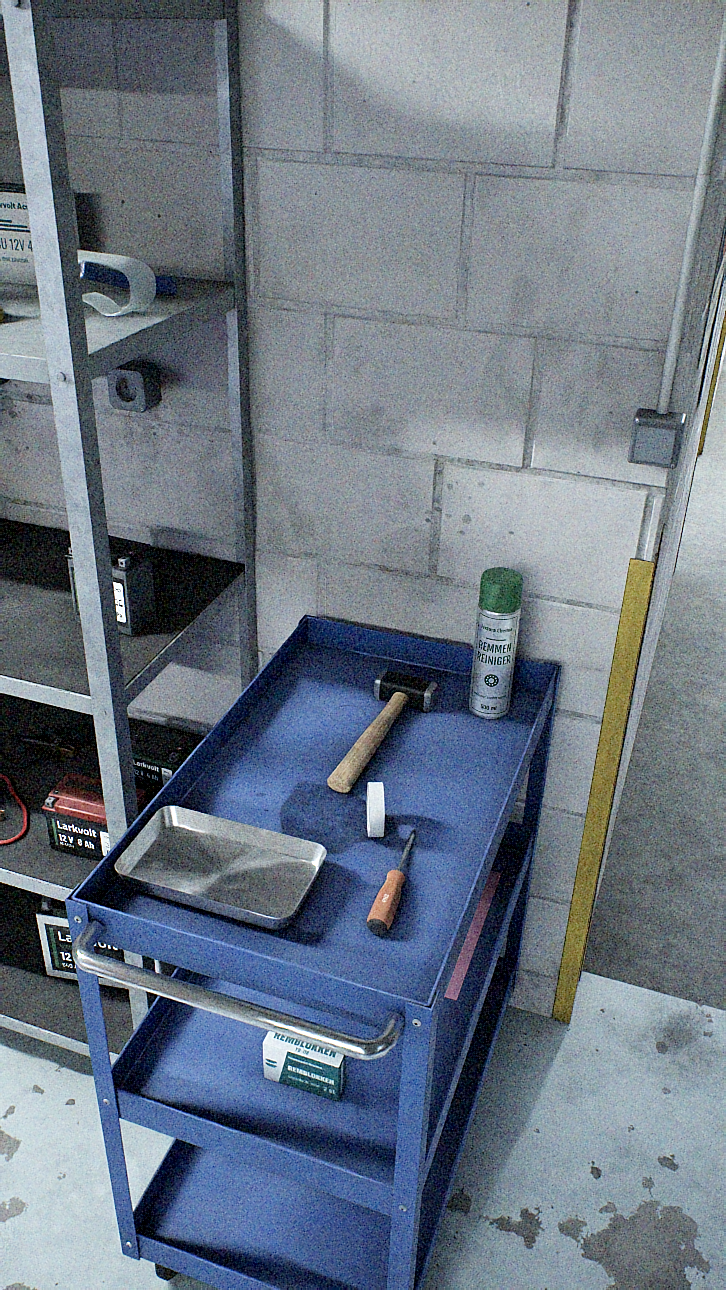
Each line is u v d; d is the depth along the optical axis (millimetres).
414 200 1486
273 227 1573
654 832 2673
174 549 1922
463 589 1757
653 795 2801
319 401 1683
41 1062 2052
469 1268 1733
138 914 1292
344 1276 1588
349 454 1710
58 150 1139
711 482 4710
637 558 1633
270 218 1568
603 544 1635
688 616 3646
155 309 1470
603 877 2529
